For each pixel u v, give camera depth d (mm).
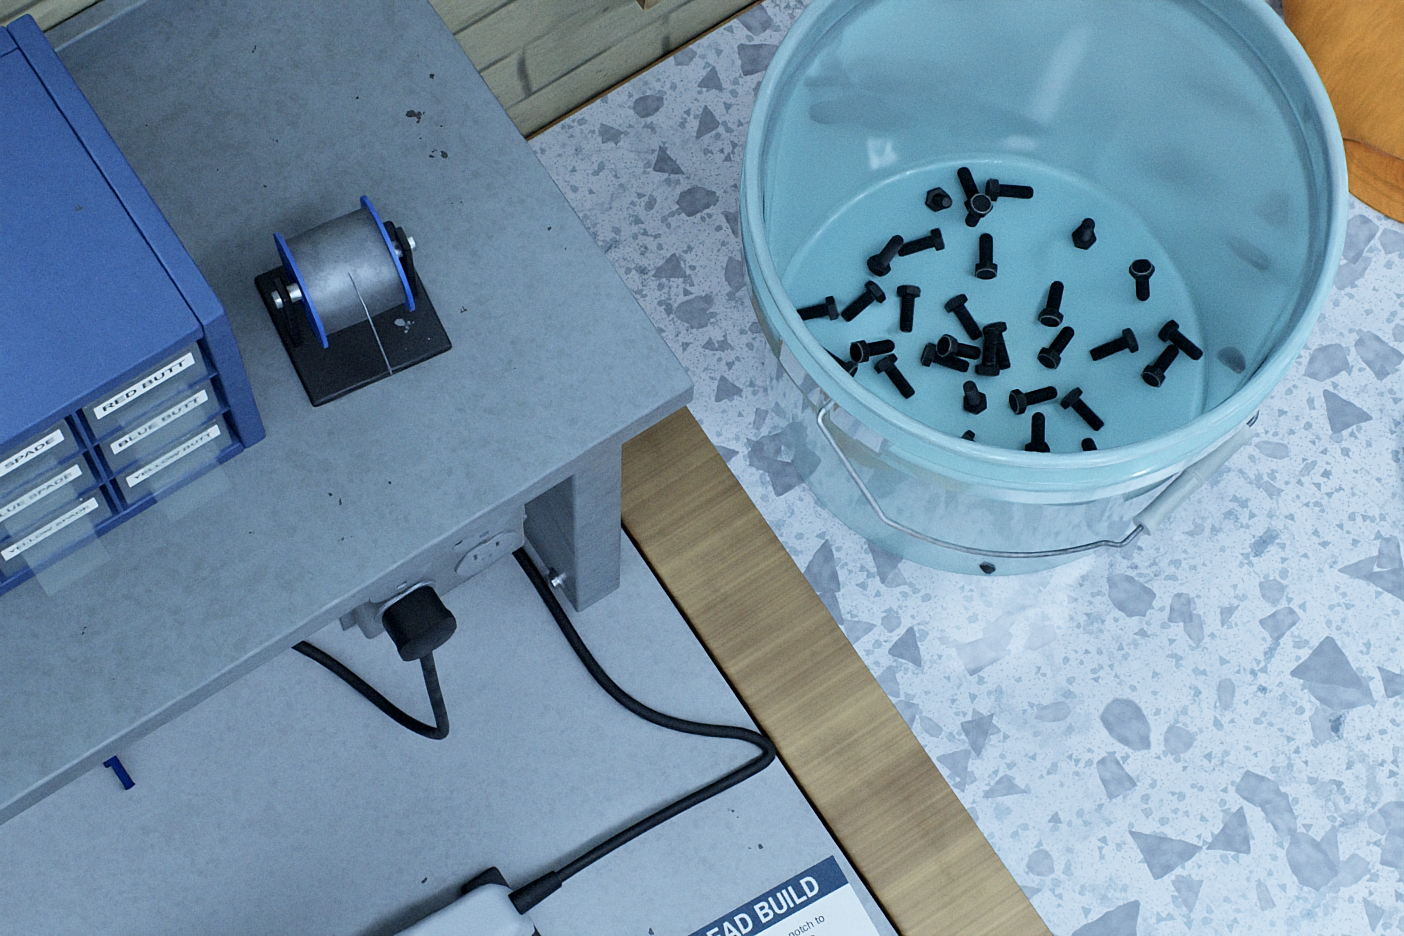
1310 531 1912
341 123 1543
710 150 1976
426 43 1556
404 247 1454
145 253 1344
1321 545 1909
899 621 1889
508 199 1533
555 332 1513
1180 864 1850
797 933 1832
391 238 1519
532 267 1523
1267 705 1879
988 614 1892
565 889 1837
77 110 1362
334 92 1547
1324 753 1871
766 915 1835
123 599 1469
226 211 1528
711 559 1898
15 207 1349
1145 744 1870
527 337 1512
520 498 1500
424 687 1871
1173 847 1853
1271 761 1869
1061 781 1863
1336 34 1961
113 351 1331
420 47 1556
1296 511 1915
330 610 1475
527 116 1958
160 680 1458
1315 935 1839
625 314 1517
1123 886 1845
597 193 1966
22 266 1341
